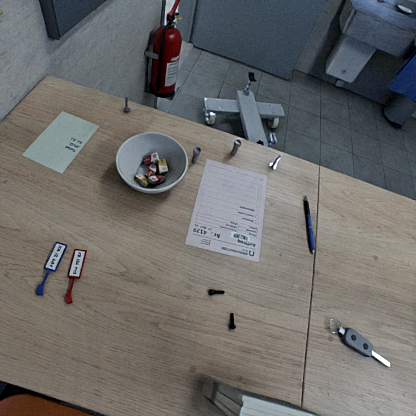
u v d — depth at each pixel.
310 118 2.373
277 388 0.422
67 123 0.632
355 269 0.570
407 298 0.554
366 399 0.435
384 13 2.016
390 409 0.434
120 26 1.047
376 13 2.032
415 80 1.964
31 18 0.595
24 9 0.566
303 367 0.446
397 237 0.639
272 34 2.304
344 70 2.369
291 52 2.379
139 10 1.160
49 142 0.594
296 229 0.598
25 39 0.601
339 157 2.182
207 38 2.511
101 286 0.460
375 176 2.152
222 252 0.538
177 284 0.488
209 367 0.422
